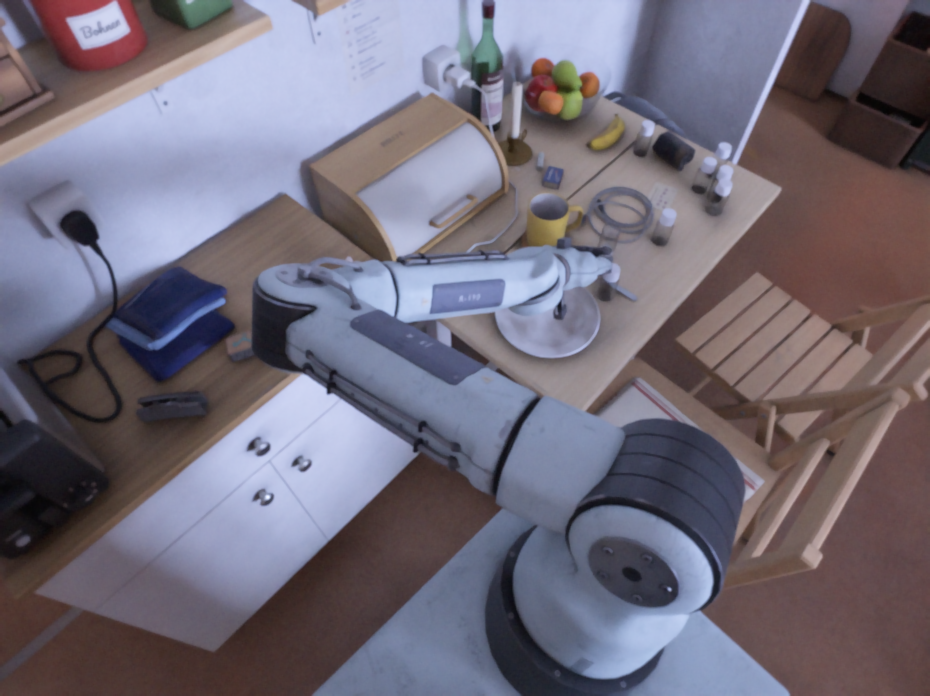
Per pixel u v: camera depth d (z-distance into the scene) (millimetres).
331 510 1419
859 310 1452
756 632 1524
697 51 1866
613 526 418
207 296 1002
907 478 1754
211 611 1244
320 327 569
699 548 402
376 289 672
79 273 966
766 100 2776
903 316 1346
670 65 2009
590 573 453
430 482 1742
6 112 640
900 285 2163
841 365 1443
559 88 1450
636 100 1786
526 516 476
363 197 1144
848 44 2621
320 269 636
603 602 467
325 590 1576
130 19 694
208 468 949
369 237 1185
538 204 1223
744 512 1241
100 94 674
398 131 1237
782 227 2320
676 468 432
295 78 1067
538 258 846
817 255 2241
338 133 1221
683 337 1485
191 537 1025
